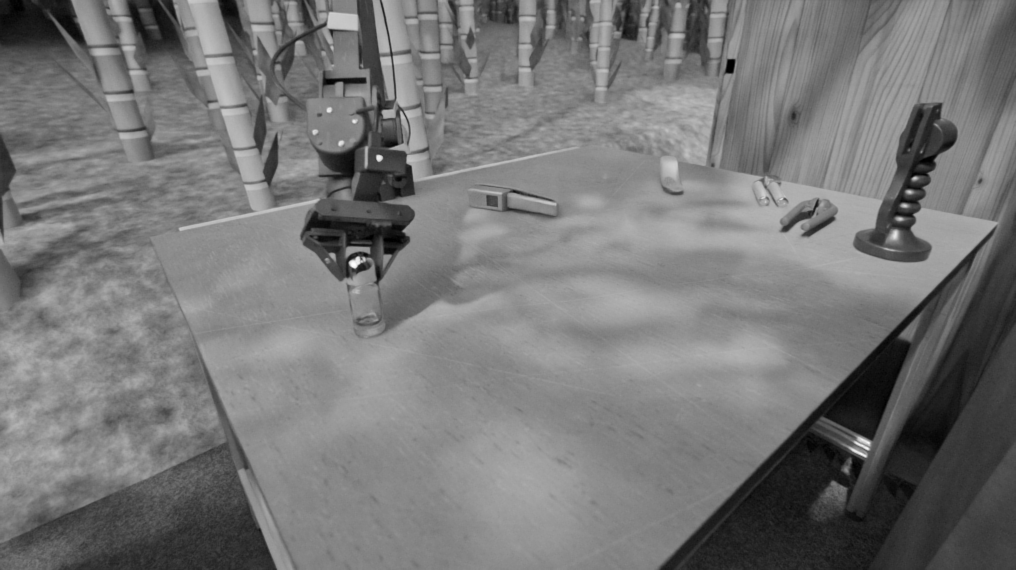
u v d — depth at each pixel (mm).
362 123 533
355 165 521
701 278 723
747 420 459
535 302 668
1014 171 1009
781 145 1330
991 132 1018
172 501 1319
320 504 386
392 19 2027
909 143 712
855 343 568
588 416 468
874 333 586
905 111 1112
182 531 1239
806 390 496
